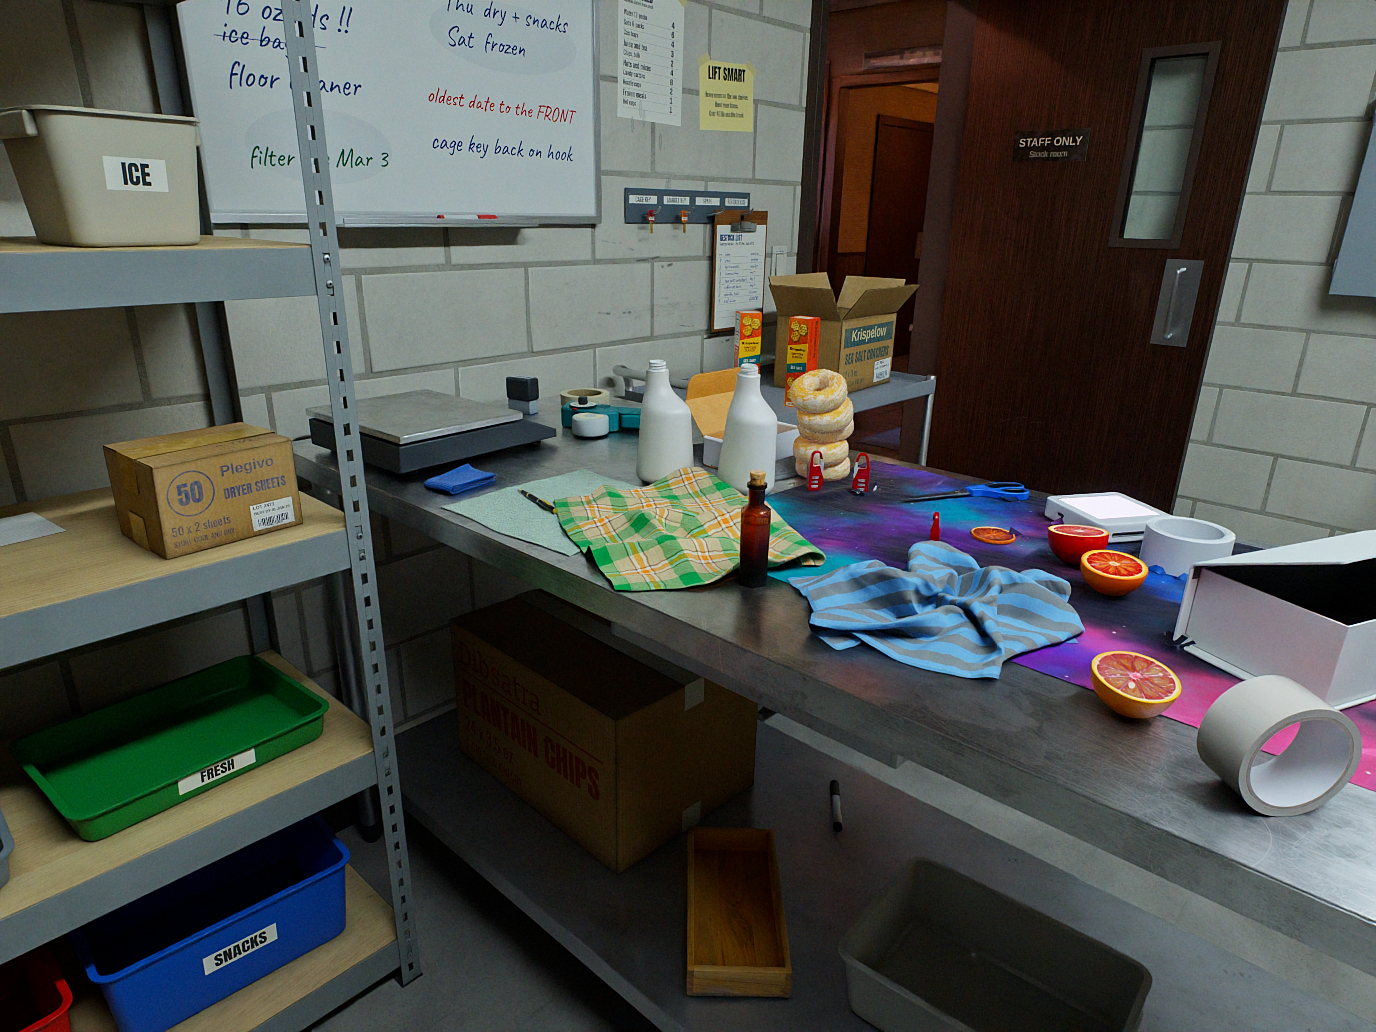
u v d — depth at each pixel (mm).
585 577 1053
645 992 1260
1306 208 2621
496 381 1950
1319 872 598
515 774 1655
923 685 825
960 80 3177
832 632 924
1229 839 628
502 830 1582
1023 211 3078
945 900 1360
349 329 1672
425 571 1937
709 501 1310
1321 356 2683
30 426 1338
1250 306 2777
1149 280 2846
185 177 1038
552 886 1454
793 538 1124
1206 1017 1237
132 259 979
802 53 2434
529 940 1660
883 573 954
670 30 2063
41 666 1430
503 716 1634
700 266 2344
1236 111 2576
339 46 1517
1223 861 614
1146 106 2775
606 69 1958
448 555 1972
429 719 2048
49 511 1300
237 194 1457
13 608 991
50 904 1085
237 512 1188
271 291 1097
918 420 3626
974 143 3145
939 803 2067
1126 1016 1181
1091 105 2846
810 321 2040
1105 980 1217
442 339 1823
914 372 3585
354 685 1765
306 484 1685
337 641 1730
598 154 1978
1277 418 2800
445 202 1737
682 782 1543
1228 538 1074
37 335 1316
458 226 1717
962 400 3412
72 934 1317
